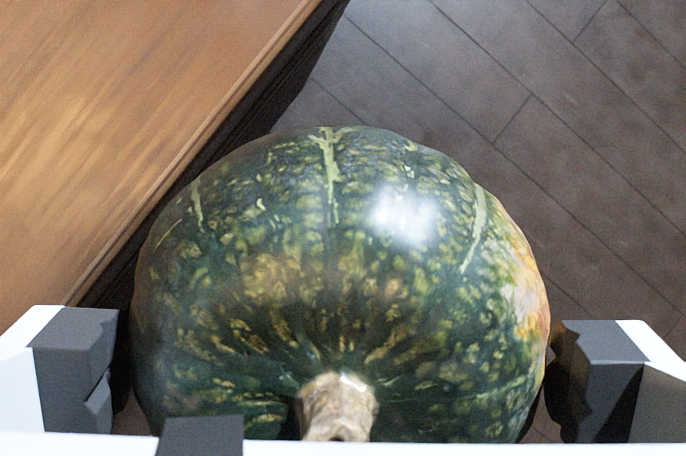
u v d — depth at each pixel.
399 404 0.092
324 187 0.092
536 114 1.163
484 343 0.092
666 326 1.242
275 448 0.059
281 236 0.088
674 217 1.221
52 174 0.190
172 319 0.091
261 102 0.378
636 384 0.095
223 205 0.093
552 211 1.186
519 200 1.175
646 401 0.094
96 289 0.209
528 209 1.179
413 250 0.089
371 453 0.058
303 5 0.196
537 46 1.151
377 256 0.088
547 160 1.175
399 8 1.111
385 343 0.090
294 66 0.409
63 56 0.187
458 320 0.090
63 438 0.059
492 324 0.092
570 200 1.188
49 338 0.094
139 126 0.192
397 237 0.090
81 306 0.204
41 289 0.193
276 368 0.091
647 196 1.209
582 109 1.175
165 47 0.191
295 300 0.088
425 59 1.126
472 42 1.135
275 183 0.093
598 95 1.176
